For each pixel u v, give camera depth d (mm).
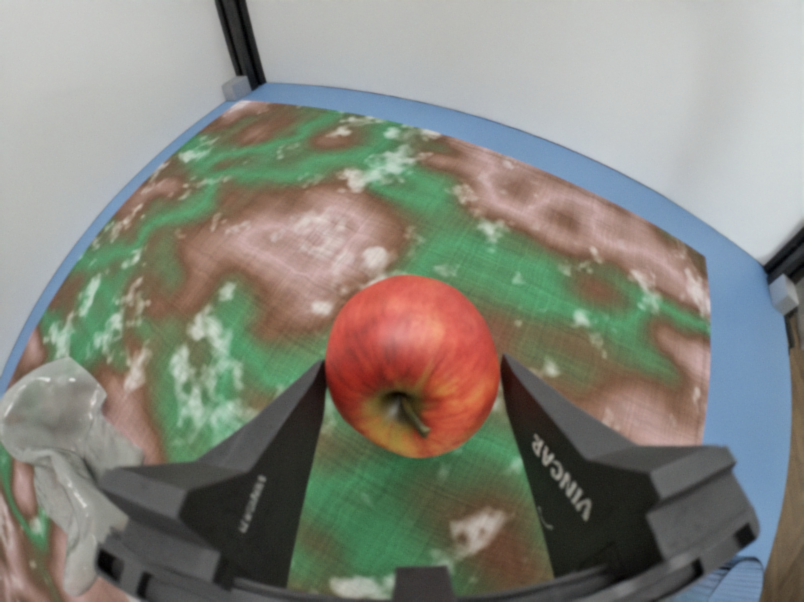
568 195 317
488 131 378
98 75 225
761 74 125
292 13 348
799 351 854
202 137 402
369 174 330
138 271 275
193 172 355
